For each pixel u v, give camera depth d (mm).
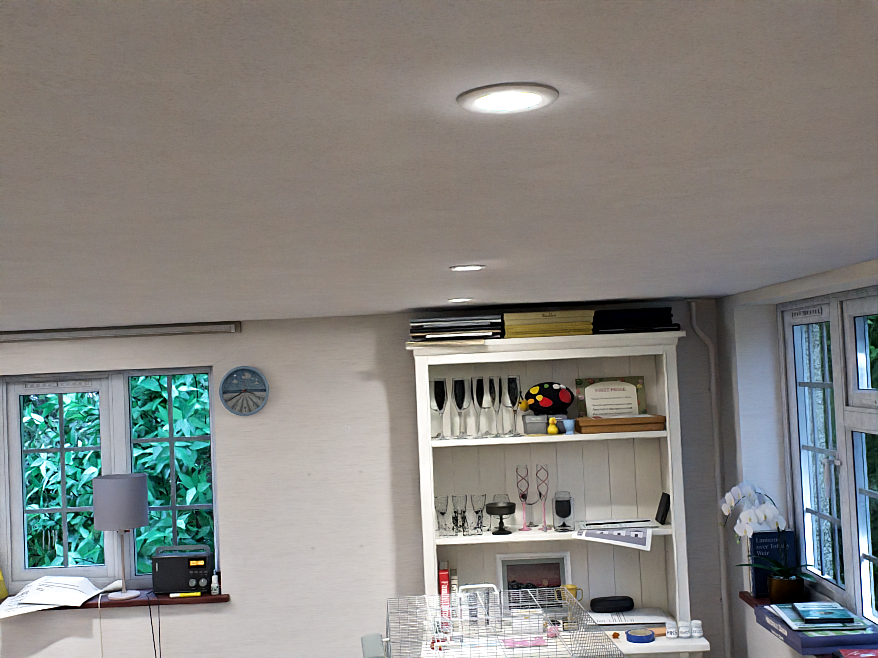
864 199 1441
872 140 1034
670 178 1201
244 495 3813
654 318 3597
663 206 1421
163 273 2013
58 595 3814
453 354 3537
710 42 686
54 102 760
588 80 766
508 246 1818
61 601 3751
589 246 1876
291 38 639
